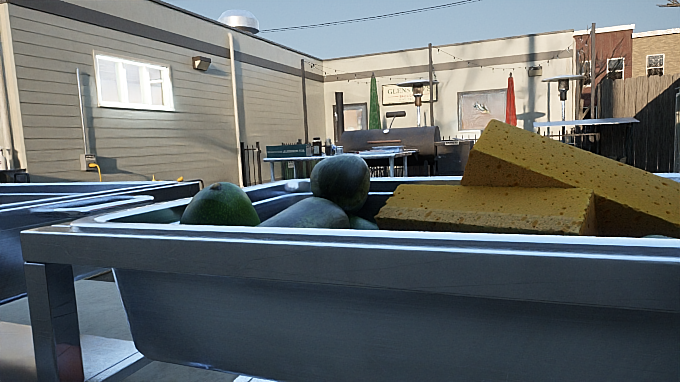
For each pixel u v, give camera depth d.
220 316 0.276
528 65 11.604
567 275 0.172
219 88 9.079
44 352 0.292
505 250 0.183
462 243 0.196
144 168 7.294
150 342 0.305
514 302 0.208
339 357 0.252
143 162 7.272
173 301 0.288
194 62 8.324
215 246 0.232
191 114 8.321
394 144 7.027
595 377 0.203
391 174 4.567
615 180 0.377
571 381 0.208
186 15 8.202
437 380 0.233
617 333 0.195
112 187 0.690
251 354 0.275
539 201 0.372
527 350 0.212
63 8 6.012
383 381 0.245
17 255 0.453
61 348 0.294
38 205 0.442
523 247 0.186
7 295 0.449
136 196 0.541
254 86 10.246
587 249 0.178
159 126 7.591
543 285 0.176
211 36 8.851
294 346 0.261
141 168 7.237
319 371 0.259
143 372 0.606
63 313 0.295
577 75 8.593
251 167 10.120
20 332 0.659
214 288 0.272
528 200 0.378
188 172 8.241
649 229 0.358
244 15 10.410
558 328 0.204
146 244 0.249
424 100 12.543
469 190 0.420
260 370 0.275
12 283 0.452
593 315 0.197
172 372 0.602
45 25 5.802
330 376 0.257
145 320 0.301
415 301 0.226
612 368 0.200
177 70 7.985
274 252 0.219
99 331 0.753
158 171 7.566
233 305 0.270
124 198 0.536
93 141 6.438
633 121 6.574
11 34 5.417
